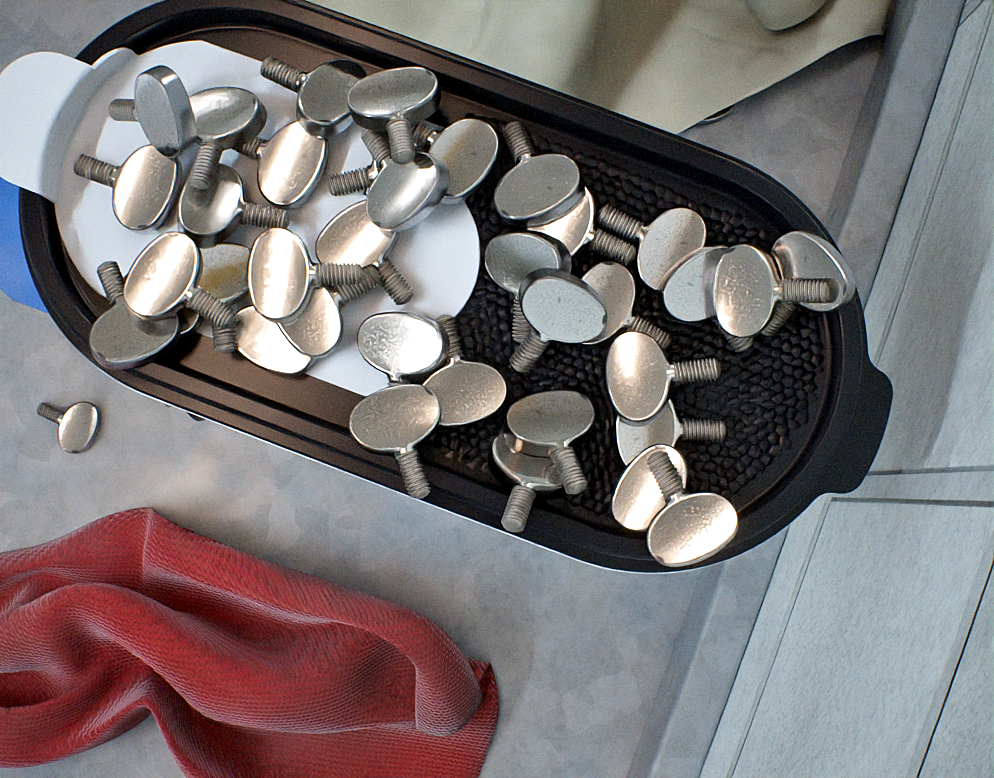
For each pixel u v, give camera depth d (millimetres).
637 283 398
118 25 392
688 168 392
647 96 661
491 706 637
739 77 653
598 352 397
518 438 381
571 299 379
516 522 373
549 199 387
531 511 384
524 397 388
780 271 385
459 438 396
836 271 377
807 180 663
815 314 398
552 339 385
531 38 618
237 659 611
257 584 611
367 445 378
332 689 614
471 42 651
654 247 393
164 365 387
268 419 385
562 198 386
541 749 649
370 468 395
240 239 398
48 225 396
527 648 651
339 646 623
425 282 397
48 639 610
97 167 393
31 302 560
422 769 646
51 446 658
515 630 652
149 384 397
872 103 632
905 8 630
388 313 388
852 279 379
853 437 394
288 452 657
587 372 397
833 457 384
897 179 602
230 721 609
